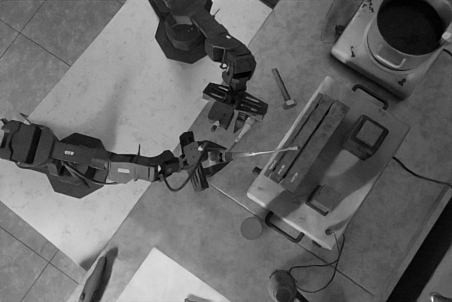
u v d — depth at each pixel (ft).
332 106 4.499
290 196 4.387
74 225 5.300
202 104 5.446
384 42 4.280
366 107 4.483
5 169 5.436
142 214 4.794
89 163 3.934
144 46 5.587
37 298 7.498
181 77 5.508
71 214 5.321
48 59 8.105
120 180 3.967
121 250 4.749
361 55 4.719
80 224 5.299
